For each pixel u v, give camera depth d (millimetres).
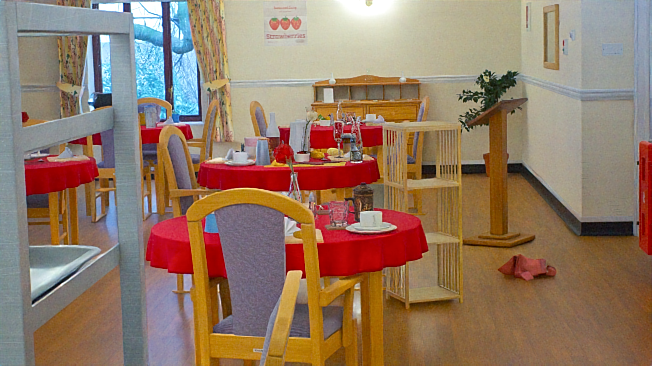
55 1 13332
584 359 5535
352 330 4534
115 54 1404
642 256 8060
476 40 13125
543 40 10834
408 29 13152
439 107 13229
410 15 13134
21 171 992
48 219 10531
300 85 13277
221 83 13160
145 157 11147
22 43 13405
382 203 7070
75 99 13358
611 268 7673
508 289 7111
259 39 13254
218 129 13320
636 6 8700
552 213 10118
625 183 8902
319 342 4143
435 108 13233
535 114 11869
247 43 13267
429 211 10419
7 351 994
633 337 5915
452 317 6432
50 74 13426
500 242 8547
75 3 13169
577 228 9137
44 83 13442
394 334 6092
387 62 13205
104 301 7067
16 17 989
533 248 8467
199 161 10690
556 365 5446
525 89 12768
